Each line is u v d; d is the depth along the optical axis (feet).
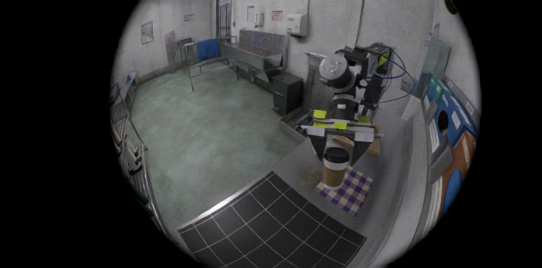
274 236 0.951
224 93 8.411
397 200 1.127
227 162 4.473
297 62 6.632
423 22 2.579
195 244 0.613
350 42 4.604
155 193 2.423
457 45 0.845
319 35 5.327
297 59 6.564
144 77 8.662
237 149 5.047
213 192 3.393
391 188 1.410
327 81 0.890
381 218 1.070
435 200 0.352
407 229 0.567
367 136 0.911
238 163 4.528
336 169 0.973
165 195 2.596
